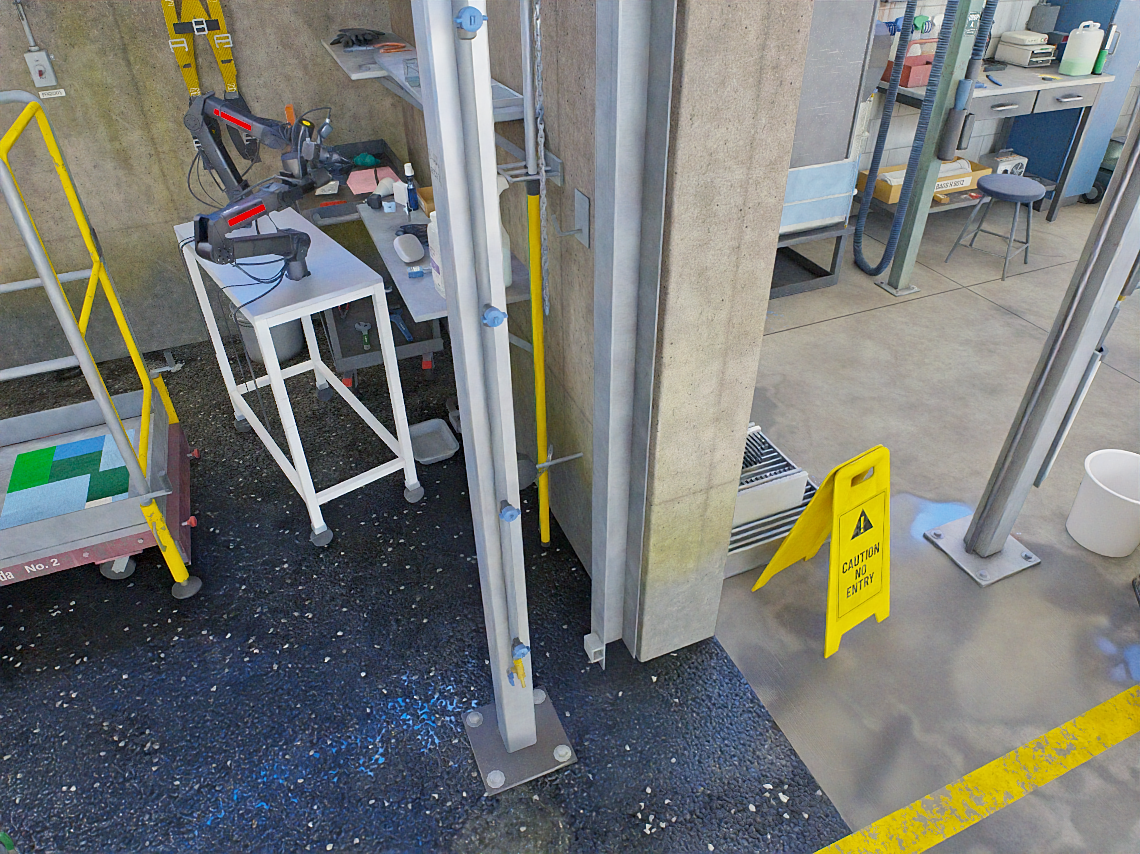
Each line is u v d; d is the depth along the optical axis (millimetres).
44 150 2985
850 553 2048
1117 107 4537
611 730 1977
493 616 1590
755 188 1388
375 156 3411
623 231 1452
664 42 1220
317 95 3270
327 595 2365
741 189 1377
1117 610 2251
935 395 3194
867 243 4489
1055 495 2673
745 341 1595
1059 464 2811
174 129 3127
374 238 2435
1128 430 2972
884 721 1978
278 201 2040
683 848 1730
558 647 2194
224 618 2296
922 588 2342
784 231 3714
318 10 3091
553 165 1804
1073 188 4792
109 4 2808
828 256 4346
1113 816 1754
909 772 1863
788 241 3726
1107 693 2023
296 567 2463
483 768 1885
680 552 1918
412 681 2108
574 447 2226
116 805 1824
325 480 2816
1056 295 3921
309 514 2472
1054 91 4087
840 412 3106
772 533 2410
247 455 2945
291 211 2639
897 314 3774
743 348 1604
